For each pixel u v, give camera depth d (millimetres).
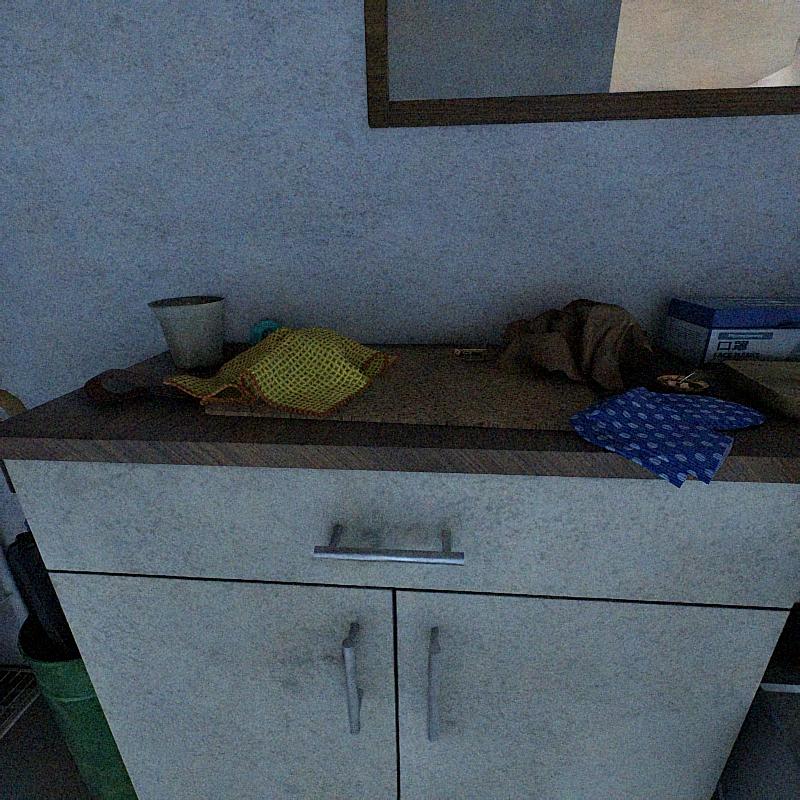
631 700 453
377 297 677
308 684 484
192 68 584
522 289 655
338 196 628
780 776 421
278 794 568
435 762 517
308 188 628
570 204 608
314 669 474
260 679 487
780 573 380
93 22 574
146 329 728
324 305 689
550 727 478
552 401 431
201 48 575
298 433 379
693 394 440
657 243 617
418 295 671
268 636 461
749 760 463
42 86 607
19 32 585
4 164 649
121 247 681
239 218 650
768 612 397
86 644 489
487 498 376
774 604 393
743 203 591
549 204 610
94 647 490
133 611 463
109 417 418
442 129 587
